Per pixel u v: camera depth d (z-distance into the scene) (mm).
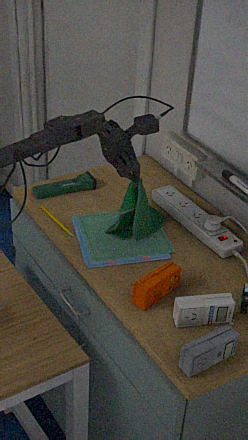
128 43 2769
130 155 1423
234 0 1429
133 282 1467
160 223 1650
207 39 1549
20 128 2826
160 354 1291
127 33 2739
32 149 1310
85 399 1510
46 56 2657
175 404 1251
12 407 2021
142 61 1819
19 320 1514
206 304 1330
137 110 1921
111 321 1405
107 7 2628
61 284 1613
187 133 1730
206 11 1522
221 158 1633
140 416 1423
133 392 1417
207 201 1773
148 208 1605
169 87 1767
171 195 1711
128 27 2724
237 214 1672
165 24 1697
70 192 1761
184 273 1500
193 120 1697
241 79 1487
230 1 1441
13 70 2686
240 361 1285
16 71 2662
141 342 1330
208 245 1580
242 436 1468
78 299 1541
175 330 1348
